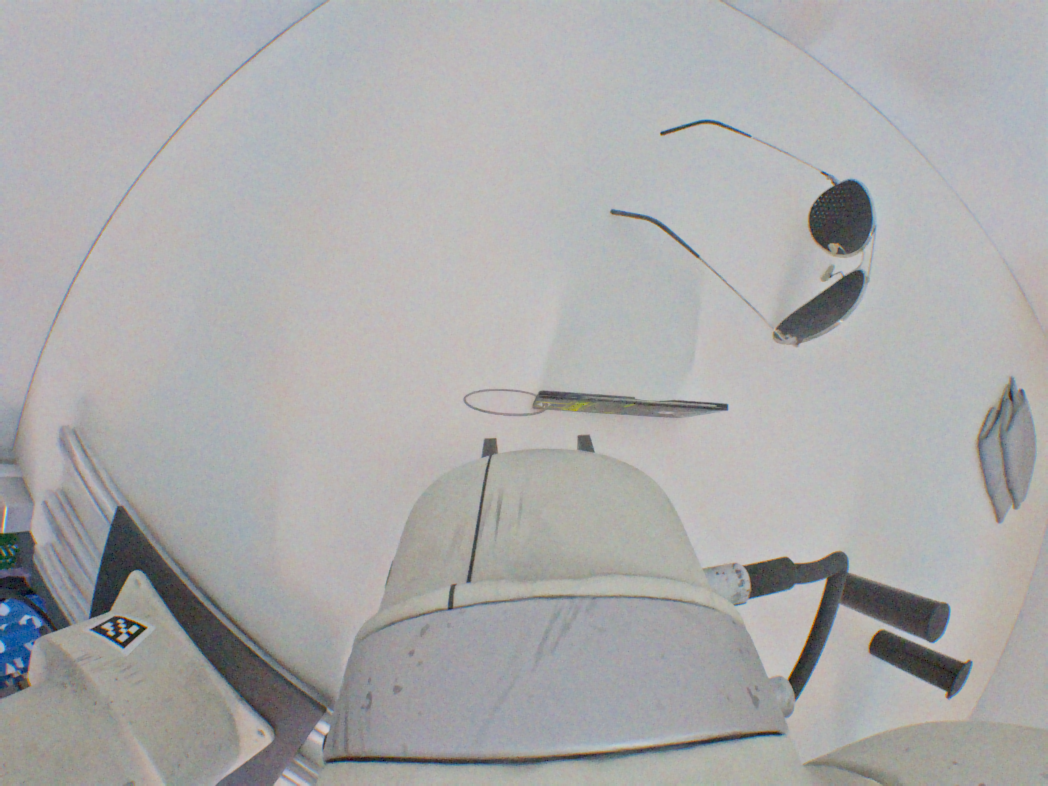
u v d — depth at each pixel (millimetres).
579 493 81
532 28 246
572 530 71
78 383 180
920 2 135
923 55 180
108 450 176
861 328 224
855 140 257
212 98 221
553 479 85
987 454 209
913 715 181
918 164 266
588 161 226
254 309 199
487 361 204
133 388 185
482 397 201
